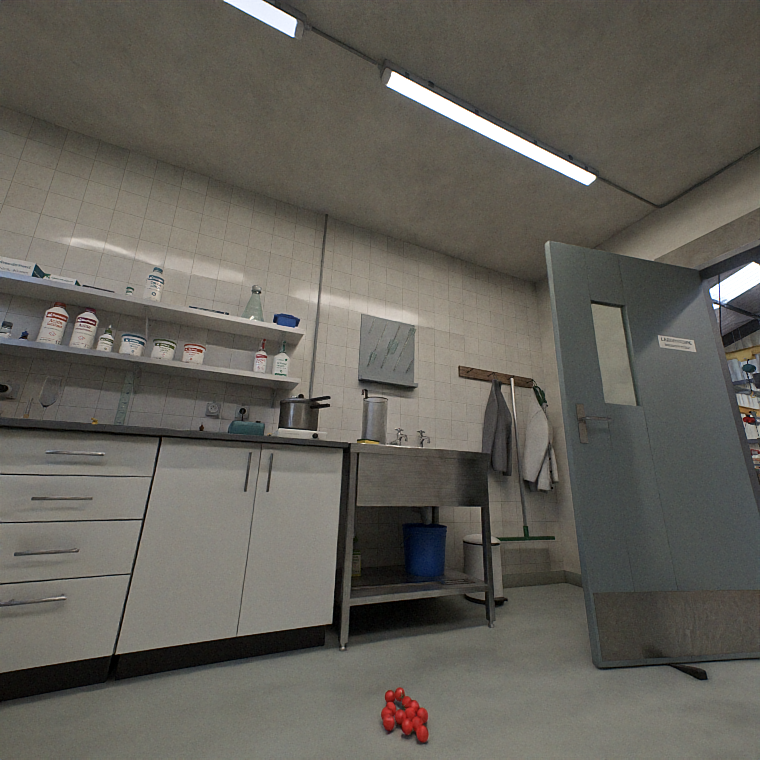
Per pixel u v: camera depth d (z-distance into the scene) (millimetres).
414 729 1105
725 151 2254
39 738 1077
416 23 1668
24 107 2127
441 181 2497
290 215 2720
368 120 2100
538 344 3496
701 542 1833
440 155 2304
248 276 2471
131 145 2322
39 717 1167
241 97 2005
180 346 2192
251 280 2473
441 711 1220
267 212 2647
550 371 3365
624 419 1919
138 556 1418
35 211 2064
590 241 3060
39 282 1803
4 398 1818
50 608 1291
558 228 2916
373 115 2072
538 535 2944
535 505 3006
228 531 1558
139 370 2036
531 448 2979
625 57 1783
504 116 2059
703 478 1942
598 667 1568
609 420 1820
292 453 1744
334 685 1350
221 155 2359
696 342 2200
